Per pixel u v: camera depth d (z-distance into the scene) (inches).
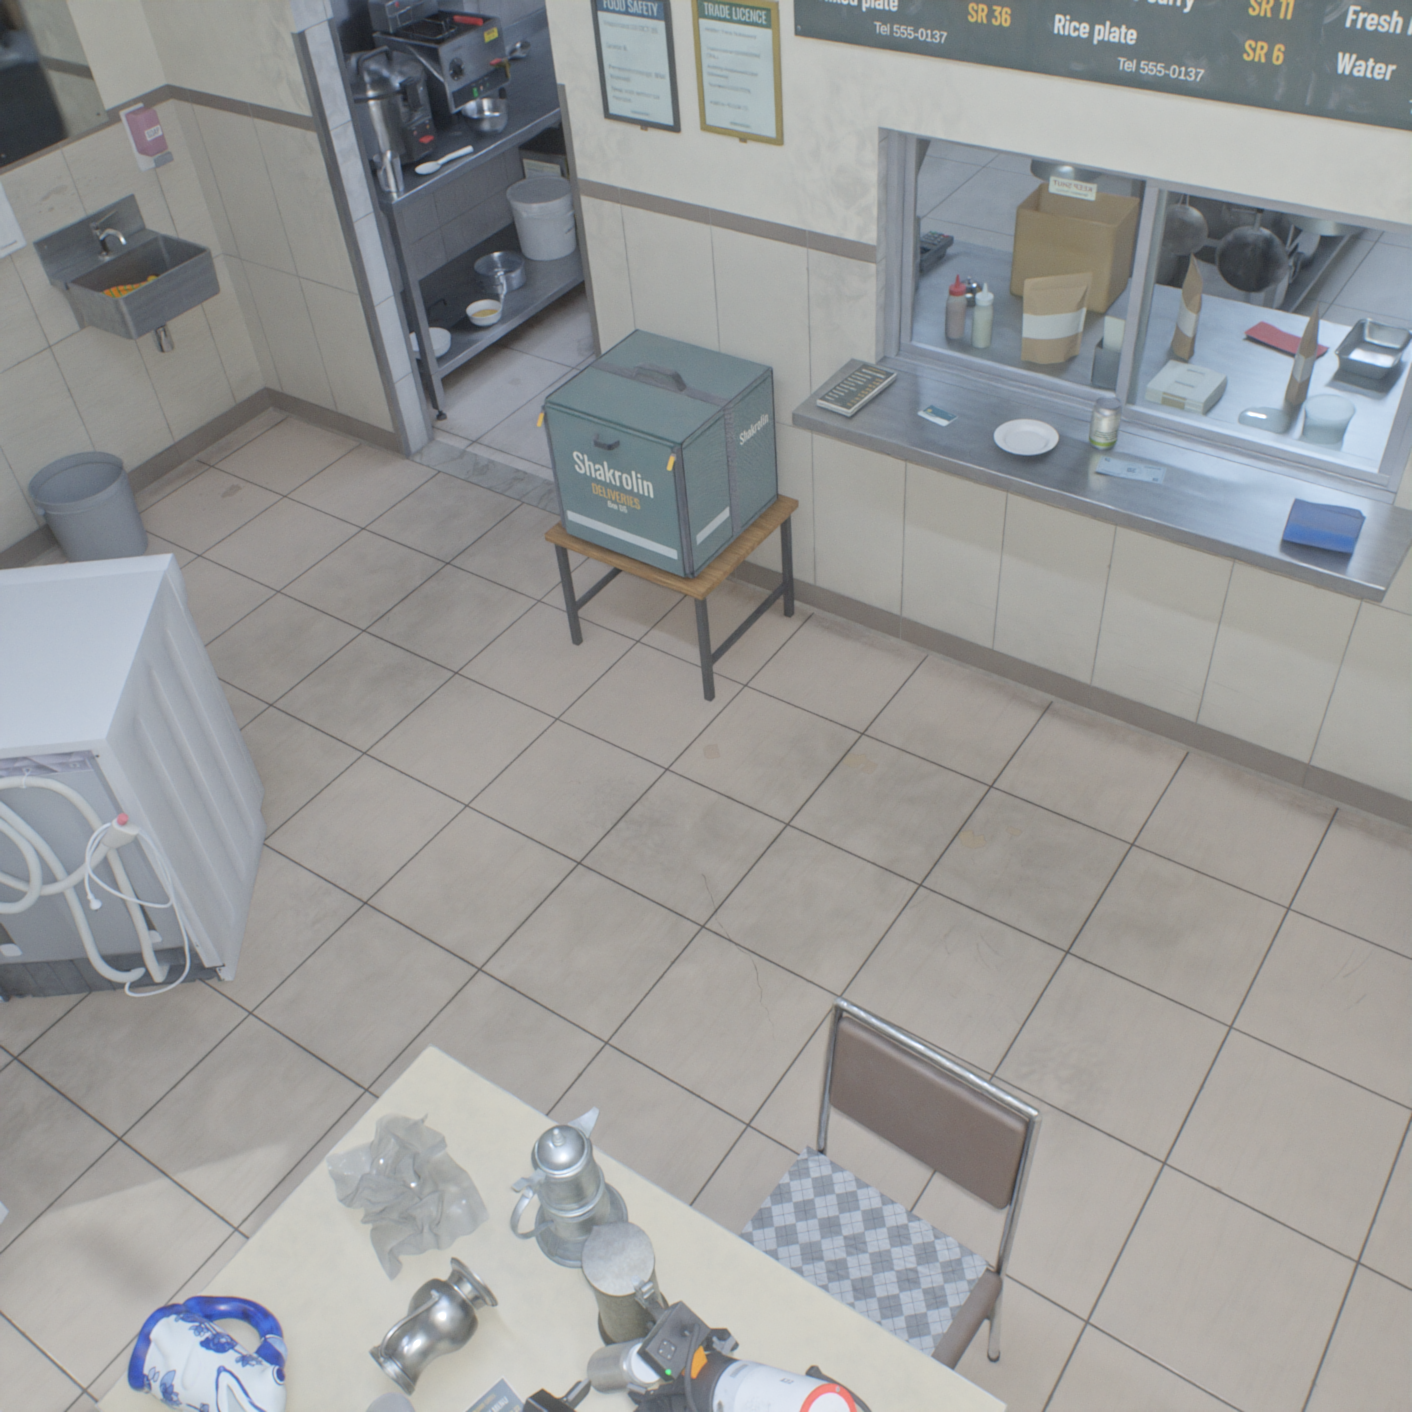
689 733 159.21
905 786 150.91
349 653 173.82
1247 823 143.75
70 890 125.86
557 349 225.01
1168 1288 110.26
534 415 211.03
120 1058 133.00
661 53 136.50
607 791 153.59
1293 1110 120.42
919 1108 90.30
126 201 184.83
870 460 153.17
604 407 146.36
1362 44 100.74
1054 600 150.11
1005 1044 127.14
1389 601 127.31
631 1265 76.23
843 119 129.70
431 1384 80.17
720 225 145.49
